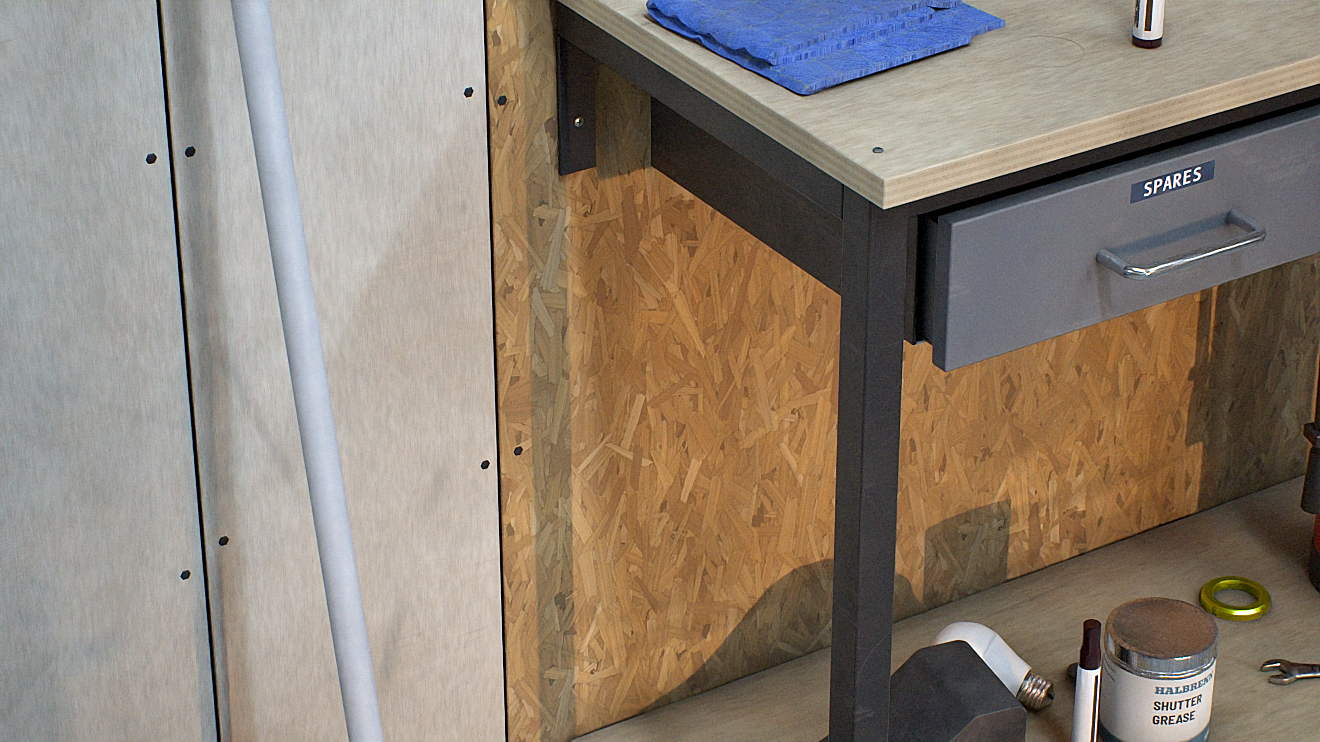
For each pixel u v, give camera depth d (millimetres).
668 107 2298
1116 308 2138
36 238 2131
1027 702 2599
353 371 2315
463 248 2322
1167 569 2794
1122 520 2829
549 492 2462
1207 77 2094
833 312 2543
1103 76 2096
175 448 2260
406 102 2244
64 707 2301
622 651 2572
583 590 2523
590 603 2532
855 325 2045
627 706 2600
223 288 2226
